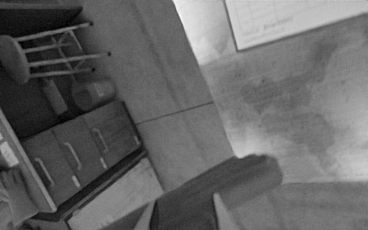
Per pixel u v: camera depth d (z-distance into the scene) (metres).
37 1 1.711
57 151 1.390
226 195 0.194
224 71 0.452
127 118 1.873
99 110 1.686
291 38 0.368
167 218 0.202
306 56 0.370
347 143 0.384
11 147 1.236
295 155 0.438
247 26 0.395
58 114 2.006
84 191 1.627
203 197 0.201
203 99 1.543
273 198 1.536
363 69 0.338
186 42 1.457
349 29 0.330
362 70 0.339
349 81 0.352
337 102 0.370
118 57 1.812
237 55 0.427
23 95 1.865
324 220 1.404
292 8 0.352
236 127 0.482
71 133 1.483
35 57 1.879
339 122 0.379
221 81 0.462
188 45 1.458
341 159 0.398
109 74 1.937
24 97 1.868
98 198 1.559
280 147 0.448
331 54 0.352
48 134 1.373
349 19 0.323
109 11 1.693
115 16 1.680
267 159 0.224
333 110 0.377
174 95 1.659
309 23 0.348
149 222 0.159
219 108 0.487
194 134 1.692
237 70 0.437
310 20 0.346
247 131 0.472
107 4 1.679
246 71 0.429
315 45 0.358
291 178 0.459
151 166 2.002
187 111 1.649
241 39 0.408
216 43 0.440
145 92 1.796
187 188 0.249
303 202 1.433
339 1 0.321
